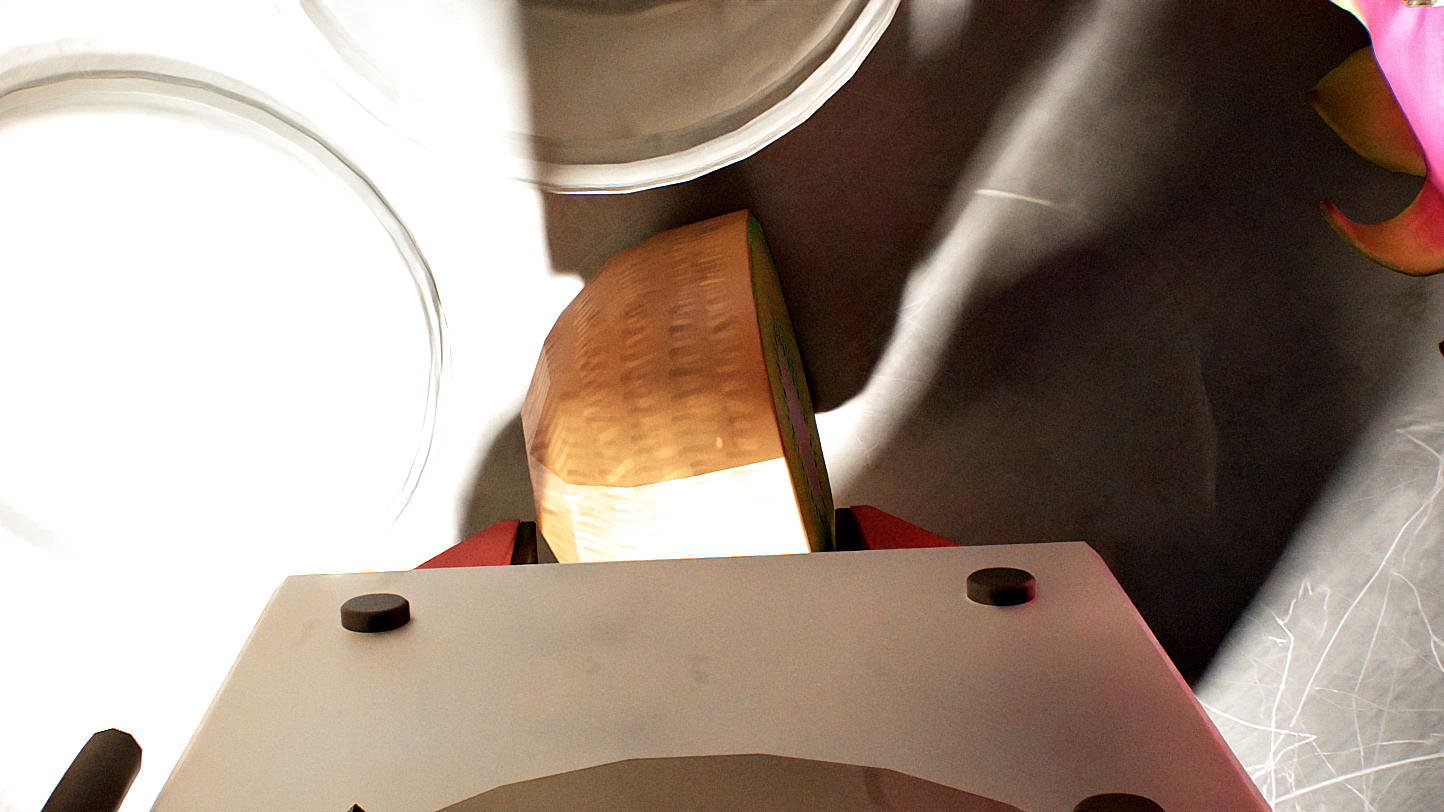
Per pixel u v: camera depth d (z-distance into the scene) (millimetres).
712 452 245
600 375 252
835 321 296
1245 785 150
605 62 278
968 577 193
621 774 107
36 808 334
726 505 246
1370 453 305
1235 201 287
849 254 291
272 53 278
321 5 275
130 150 284
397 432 304
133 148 284
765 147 284
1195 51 278
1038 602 191
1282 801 334
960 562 203
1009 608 189
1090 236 290
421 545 312
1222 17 276
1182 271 292
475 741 164
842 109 281
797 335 297
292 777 158
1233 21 276
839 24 276
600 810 104
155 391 301
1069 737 160
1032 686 170
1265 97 281
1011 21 276
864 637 183
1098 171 285
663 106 281
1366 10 232
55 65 279
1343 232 240
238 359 298
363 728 167
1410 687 324
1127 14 275
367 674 179
